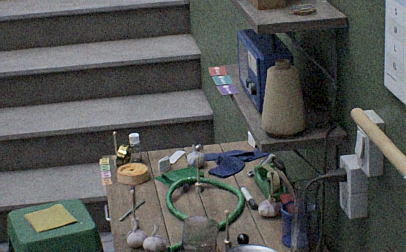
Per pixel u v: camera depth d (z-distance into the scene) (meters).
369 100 1.825
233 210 2.457
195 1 4.425
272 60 2.076
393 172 1.718
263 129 2.004
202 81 4.453
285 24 1.887
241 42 2.263
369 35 1.783
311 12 1.955
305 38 2.303
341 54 1.993
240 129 3.453
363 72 1.847
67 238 2.957
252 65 2.128
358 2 1.832
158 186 2.619
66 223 3.020
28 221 3.053
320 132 2.014
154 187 2.613
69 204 3.175
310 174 2.393
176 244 2.247
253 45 2.161
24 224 3.031
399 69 1.602
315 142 1.988
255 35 2.239
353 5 1.868
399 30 1.582
